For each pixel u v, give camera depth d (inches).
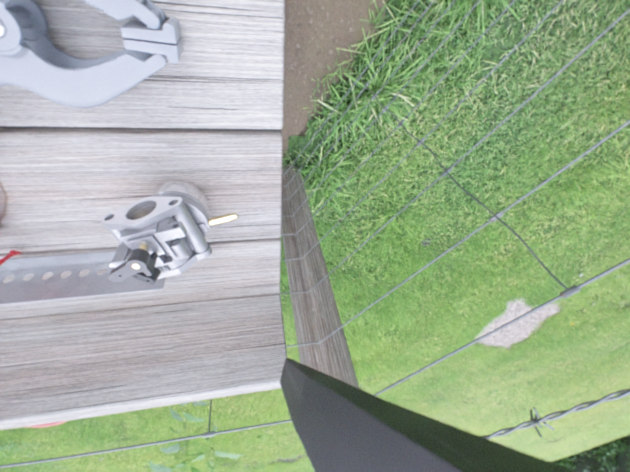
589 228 67.80
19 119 7.81
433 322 87.25
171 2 6.72
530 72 40.66
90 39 6.93
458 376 126.61
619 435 433.78
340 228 54.41
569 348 123.14
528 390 160.82
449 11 32.60
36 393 10.74
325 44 34.97
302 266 29.04
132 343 12.36
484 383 139.60
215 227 11.30
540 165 53.22
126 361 11.80
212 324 13.26
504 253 69.68
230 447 141.50
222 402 102.25
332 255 60.29
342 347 23.11
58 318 13.00
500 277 74.86
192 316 13.49
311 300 25.91
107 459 120.34
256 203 10.84
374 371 106.49
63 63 6.91
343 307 72.44
